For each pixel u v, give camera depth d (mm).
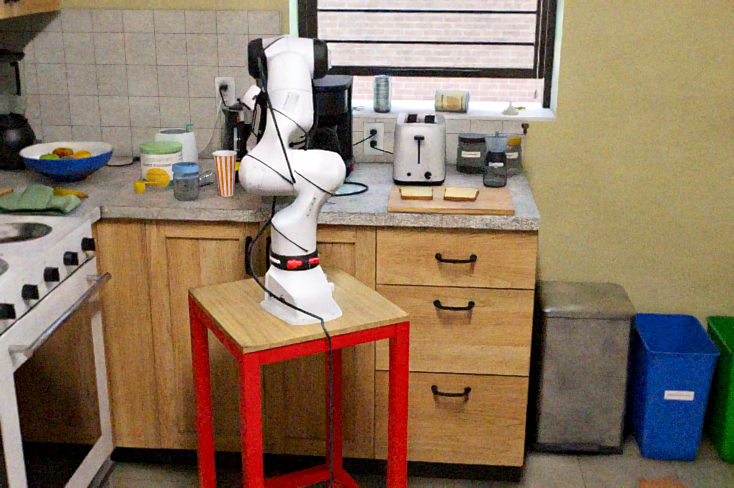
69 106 3221
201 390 2462
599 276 3245
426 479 2935
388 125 3141
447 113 3154
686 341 3231
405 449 2348
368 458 2944
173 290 2744
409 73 3270
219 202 2681
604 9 2967
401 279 2661
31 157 2951
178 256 2709
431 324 2696
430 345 2716
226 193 2741
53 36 3149
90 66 3170
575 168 3135
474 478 2932
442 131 2840
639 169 3116
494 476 2923
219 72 3137
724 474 2970
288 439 2857
